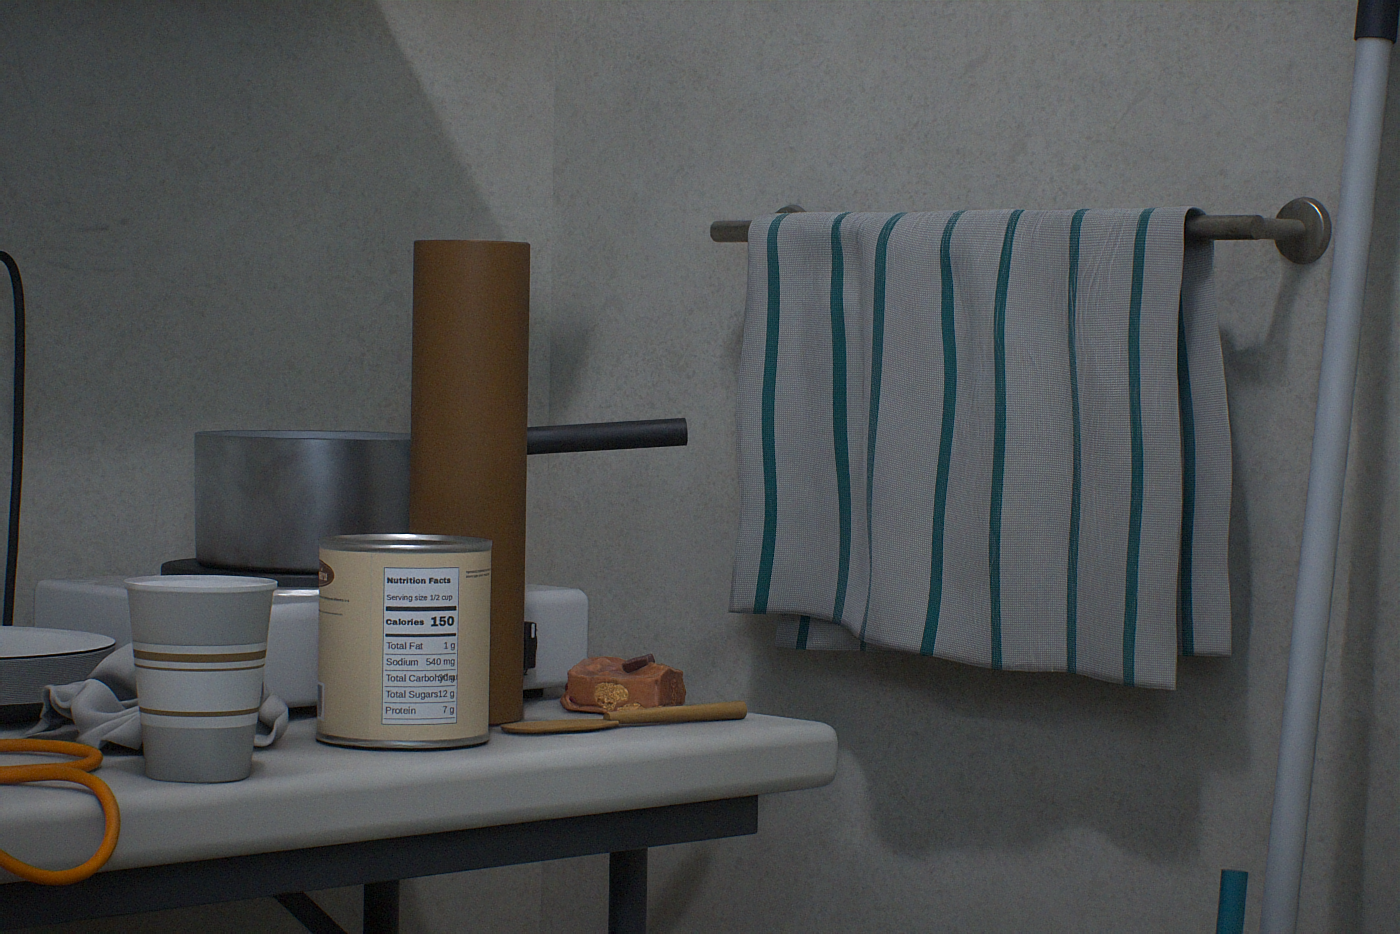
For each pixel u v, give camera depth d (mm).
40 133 2419
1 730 2101
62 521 2444
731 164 2615
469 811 2003
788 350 2466
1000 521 2318
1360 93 2162
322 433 2417
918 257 2371
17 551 2295
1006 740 2431
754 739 2169
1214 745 2304
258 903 2578
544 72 2746
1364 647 2220
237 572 2272
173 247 2502
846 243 2428
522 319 2173
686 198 2650
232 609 1875
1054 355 2304
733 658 2620
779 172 2580
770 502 2474
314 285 2593
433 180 2670
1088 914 2381
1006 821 2432
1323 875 2244
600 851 2114
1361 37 2168
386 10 2631
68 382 2443
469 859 2040
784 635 2507
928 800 2483
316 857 1960
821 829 2558
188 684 1874
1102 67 2364
